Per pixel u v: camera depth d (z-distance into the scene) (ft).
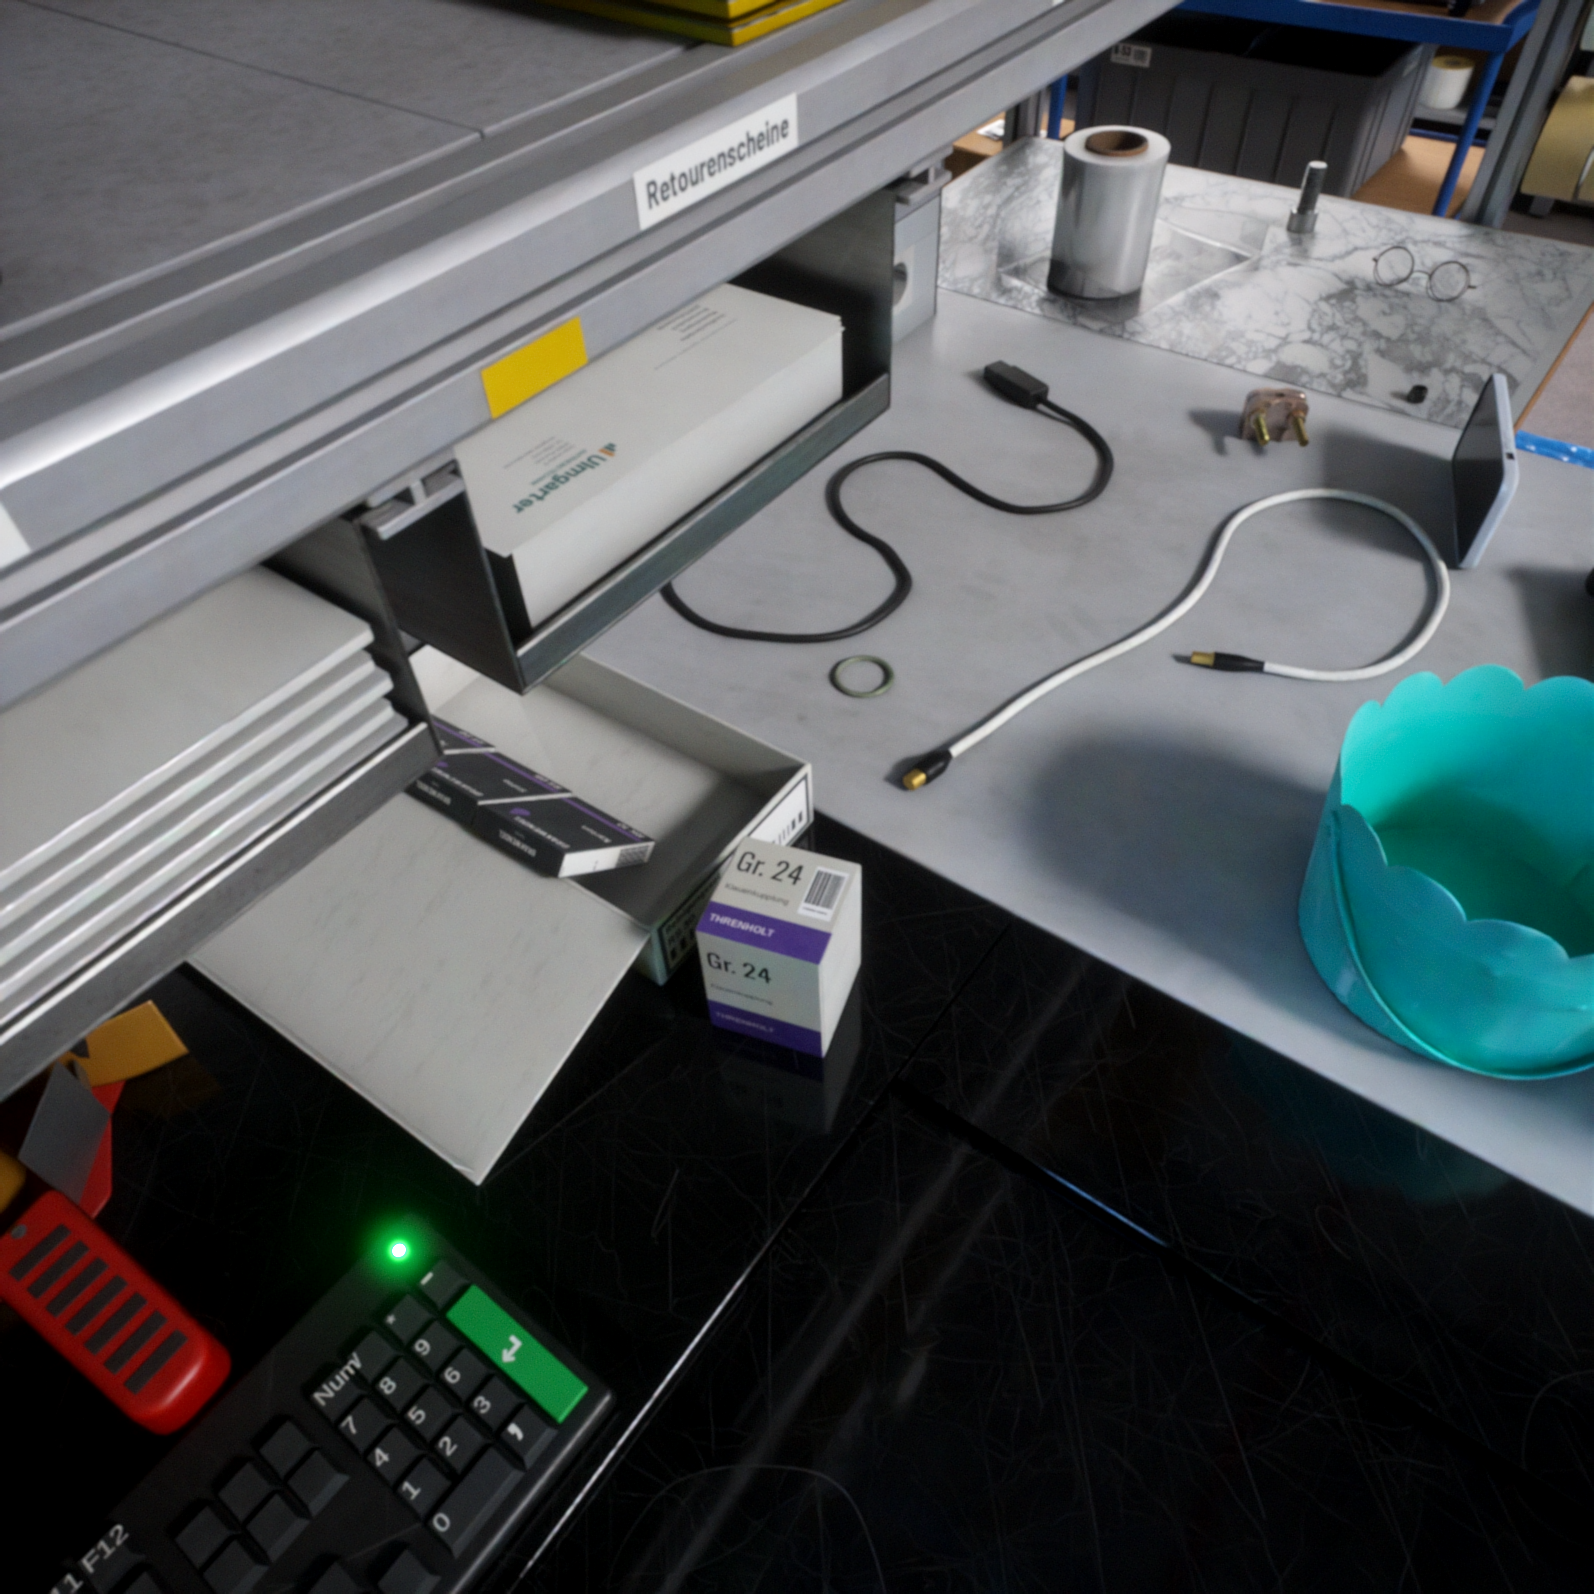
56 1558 1.588
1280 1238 1.812
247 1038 2.114
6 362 0.660
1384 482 3.159
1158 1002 2.100
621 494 1.076
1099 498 3.158
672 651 2.793
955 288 4.092
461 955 2.096
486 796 2.213
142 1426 1.691
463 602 0.989
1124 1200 1.859
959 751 2.500
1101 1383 1.719
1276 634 2.760
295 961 2.168
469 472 1.069
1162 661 2.710
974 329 3.824
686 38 1.021
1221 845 2.336
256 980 2.168
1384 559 2.936
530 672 1.028
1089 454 3.304
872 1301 1.806
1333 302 3.917
